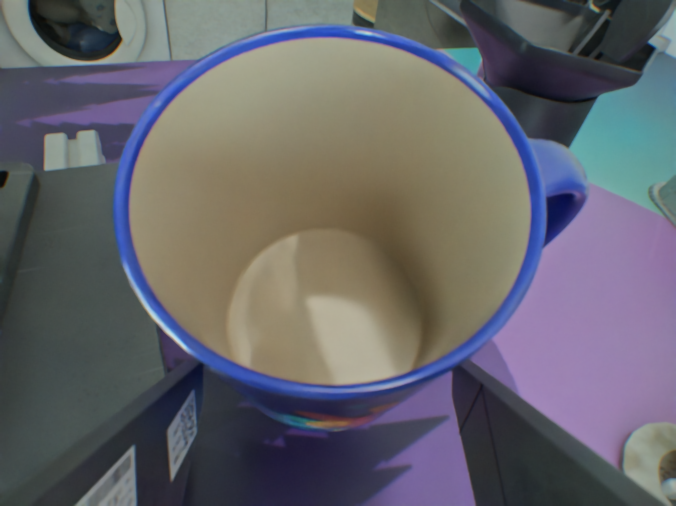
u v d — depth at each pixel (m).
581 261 0.310
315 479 0.191
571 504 0.060
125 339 0.185
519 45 0.232
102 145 0.334
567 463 0.061
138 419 0.077
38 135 0.332
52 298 0.194
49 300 0.193
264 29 1.929
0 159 0.309
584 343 0.261
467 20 0.264
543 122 0.272
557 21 0.309
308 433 0.205
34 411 0.160
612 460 0.214
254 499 0.183
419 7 1.166
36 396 0.164
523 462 0.075
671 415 0.235
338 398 0.071
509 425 0.081
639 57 0.278
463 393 0.108
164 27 1.761
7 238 0.201
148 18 1.718
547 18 0.308
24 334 0.181
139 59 1.807
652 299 0.293
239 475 0.189
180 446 0.098
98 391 0.168
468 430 0.105
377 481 0.194
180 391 0.099
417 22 1.186
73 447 0.064
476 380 0.099
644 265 0.316
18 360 0.173
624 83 0.236
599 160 0.411
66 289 0.198
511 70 0.254
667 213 0.360
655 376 0.251
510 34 0.236
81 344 0.181
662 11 0.203
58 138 0.282
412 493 0.192
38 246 0.213
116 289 0.201
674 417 0.234
